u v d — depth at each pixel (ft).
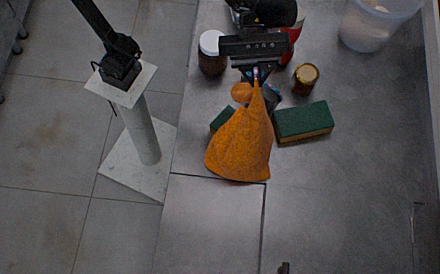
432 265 3.174
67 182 6.378
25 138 6.629
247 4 2.443
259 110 2.878
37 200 6.251
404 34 4.083
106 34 3.636
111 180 6.417
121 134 6.683
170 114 6.911
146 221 6.186
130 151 6.573
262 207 3.318
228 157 3.139
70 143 6.634
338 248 3.064
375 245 3.084
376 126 3.668
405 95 3.806
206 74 3.814
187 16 7.735
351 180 3.457
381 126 3.670
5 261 5.887
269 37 2.324
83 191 6.332
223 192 3.371
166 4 7.825
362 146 3.585
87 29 7.524
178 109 6.954
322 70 3.881
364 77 3.867
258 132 3.003
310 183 3.432
